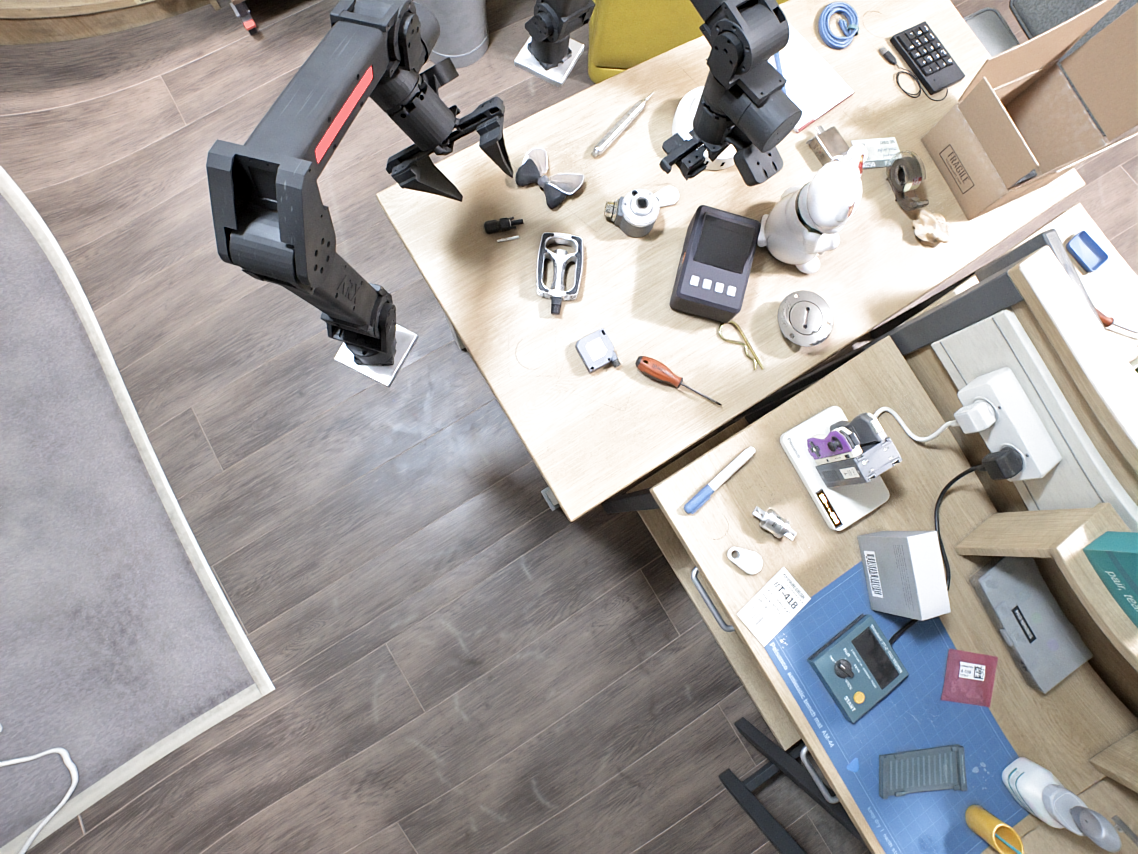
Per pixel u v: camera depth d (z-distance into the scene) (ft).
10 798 4.627
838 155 3.350
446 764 4.939
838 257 3.348
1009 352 2.520
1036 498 2.773
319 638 5.009
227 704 4.828
